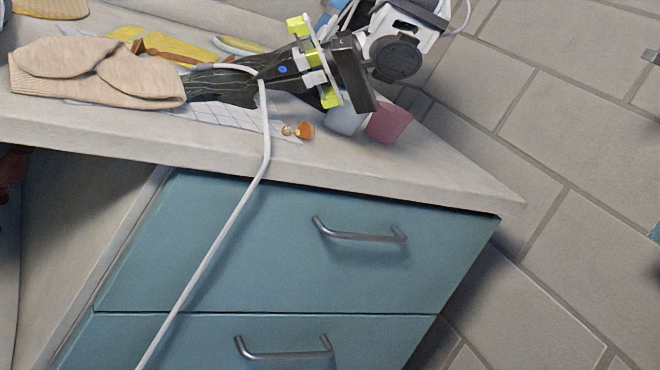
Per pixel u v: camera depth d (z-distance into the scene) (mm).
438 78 1589
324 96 770
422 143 1036
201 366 773
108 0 1145
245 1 1295
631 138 1132
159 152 618
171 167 673
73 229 776
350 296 854
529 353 1107
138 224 679
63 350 686
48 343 683
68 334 691
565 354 1060
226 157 658
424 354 1271
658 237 829
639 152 1109
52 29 842
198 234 697
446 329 1256
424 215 863
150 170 669
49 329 691
